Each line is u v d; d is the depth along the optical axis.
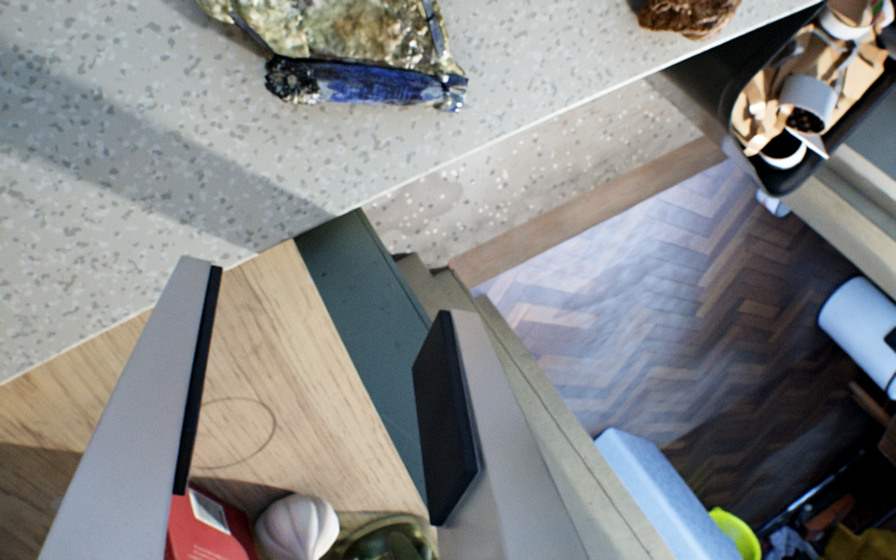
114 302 0.262
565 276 1.808
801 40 0.937
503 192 1.534
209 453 0.416
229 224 0.265
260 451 0.435
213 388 0.384
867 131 1.522
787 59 0.936
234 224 0.266
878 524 4.633
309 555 0.455
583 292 1.884
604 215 1.711
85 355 0.332
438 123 0.278
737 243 2.079
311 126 0.255
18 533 0.386
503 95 0.283
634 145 1.620
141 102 0.220
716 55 0.938
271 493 0.467
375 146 0.272
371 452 0.486
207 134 0.238
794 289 2.448
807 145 1.103
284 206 0.271
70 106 0.210
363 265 0.293
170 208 0.249
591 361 2.118
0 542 0.383
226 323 0.360
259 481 0.453
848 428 3.973
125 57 0.209
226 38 0.220
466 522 0.098
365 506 0.527
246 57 0.228
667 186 1.749
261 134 0.248
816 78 0.940
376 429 0.472
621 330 2.084
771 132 1.012
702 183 1.822
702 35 0.269
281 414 0.422
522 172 1.522
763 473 3.676
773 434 3.334
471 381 0.108
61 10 0.190
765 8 0.315
